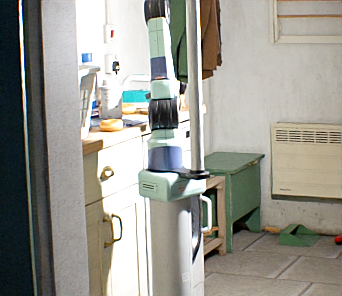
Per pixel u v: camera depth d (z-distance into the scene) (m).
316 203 5.994
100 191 3.807
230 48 6.119
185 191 3.666
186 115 4.479
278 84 6.003
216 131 6.243
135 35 5.272
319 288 4.970
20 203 2.543
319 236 5.969
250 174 5.948
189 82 3.562
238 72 6.116
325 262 5.424
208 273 5.334
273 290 4.982
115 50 5.073
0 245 2.579
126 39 5.180
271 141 6.077
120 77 5.133
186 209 3.717
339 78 5.815
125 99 4.642
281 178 5.966
